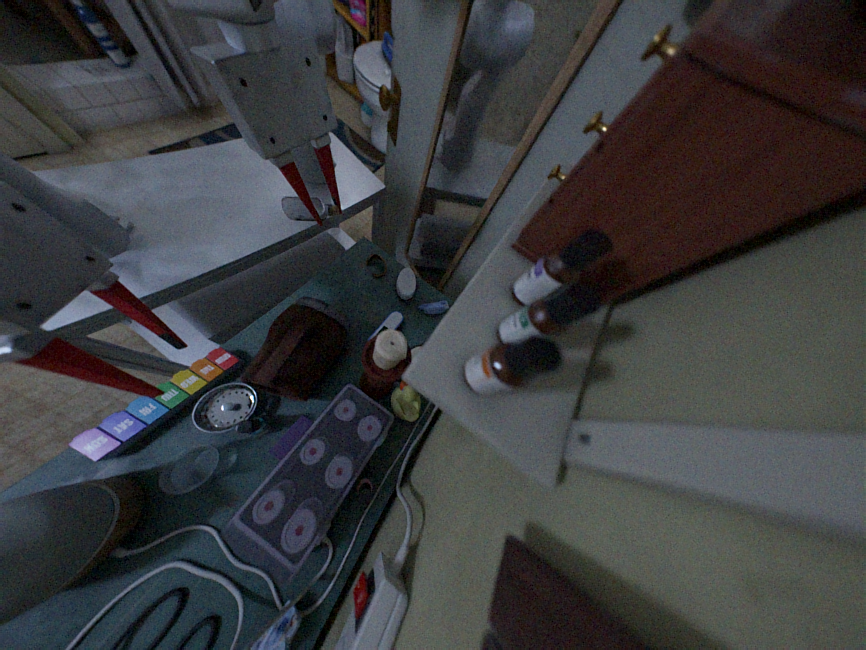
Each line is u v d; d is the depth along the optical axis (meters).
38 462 0.999
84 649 0.353
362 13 1.849
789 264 0.167
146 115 1.606
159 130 1.609
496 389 0.152
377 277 0.631
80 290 0.276
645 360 0.191
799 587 0.100
